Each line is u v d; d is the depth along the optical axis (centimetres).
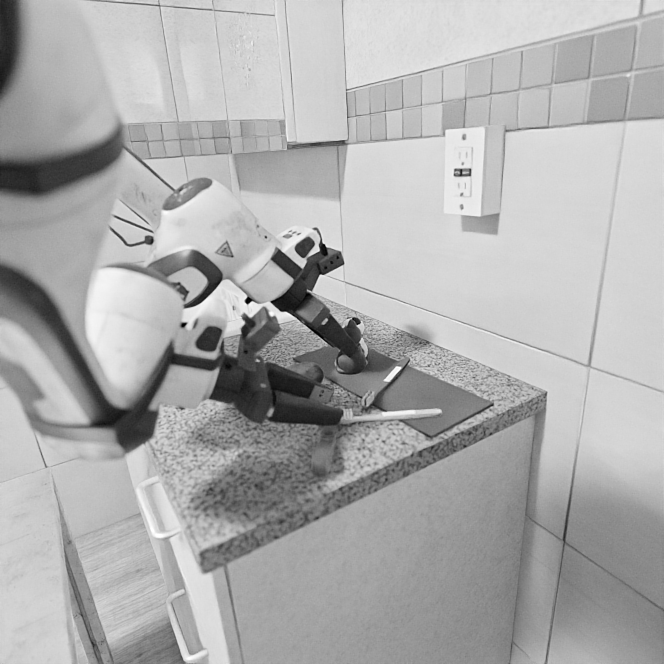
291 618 57.3
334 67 91.7
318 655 61.9
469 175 68.0
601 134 55.7
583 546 71.7
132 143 140.9
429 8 72.4
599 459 65.9
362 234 101.6
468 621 80.2
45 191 21.8
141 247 150.2
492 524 75.6
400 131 84.2
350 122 95.9
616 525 66.1
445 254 82.0
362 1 84.6
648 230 53.7
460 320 82.6
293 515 50.8
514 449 72.9
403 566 66.2
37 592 62.4
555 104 59.4
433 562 69.8
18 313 25.5
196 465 58.8
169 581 113.8
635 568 65.1
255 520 49.3
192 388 52.3
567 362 66.6
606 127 55.0
